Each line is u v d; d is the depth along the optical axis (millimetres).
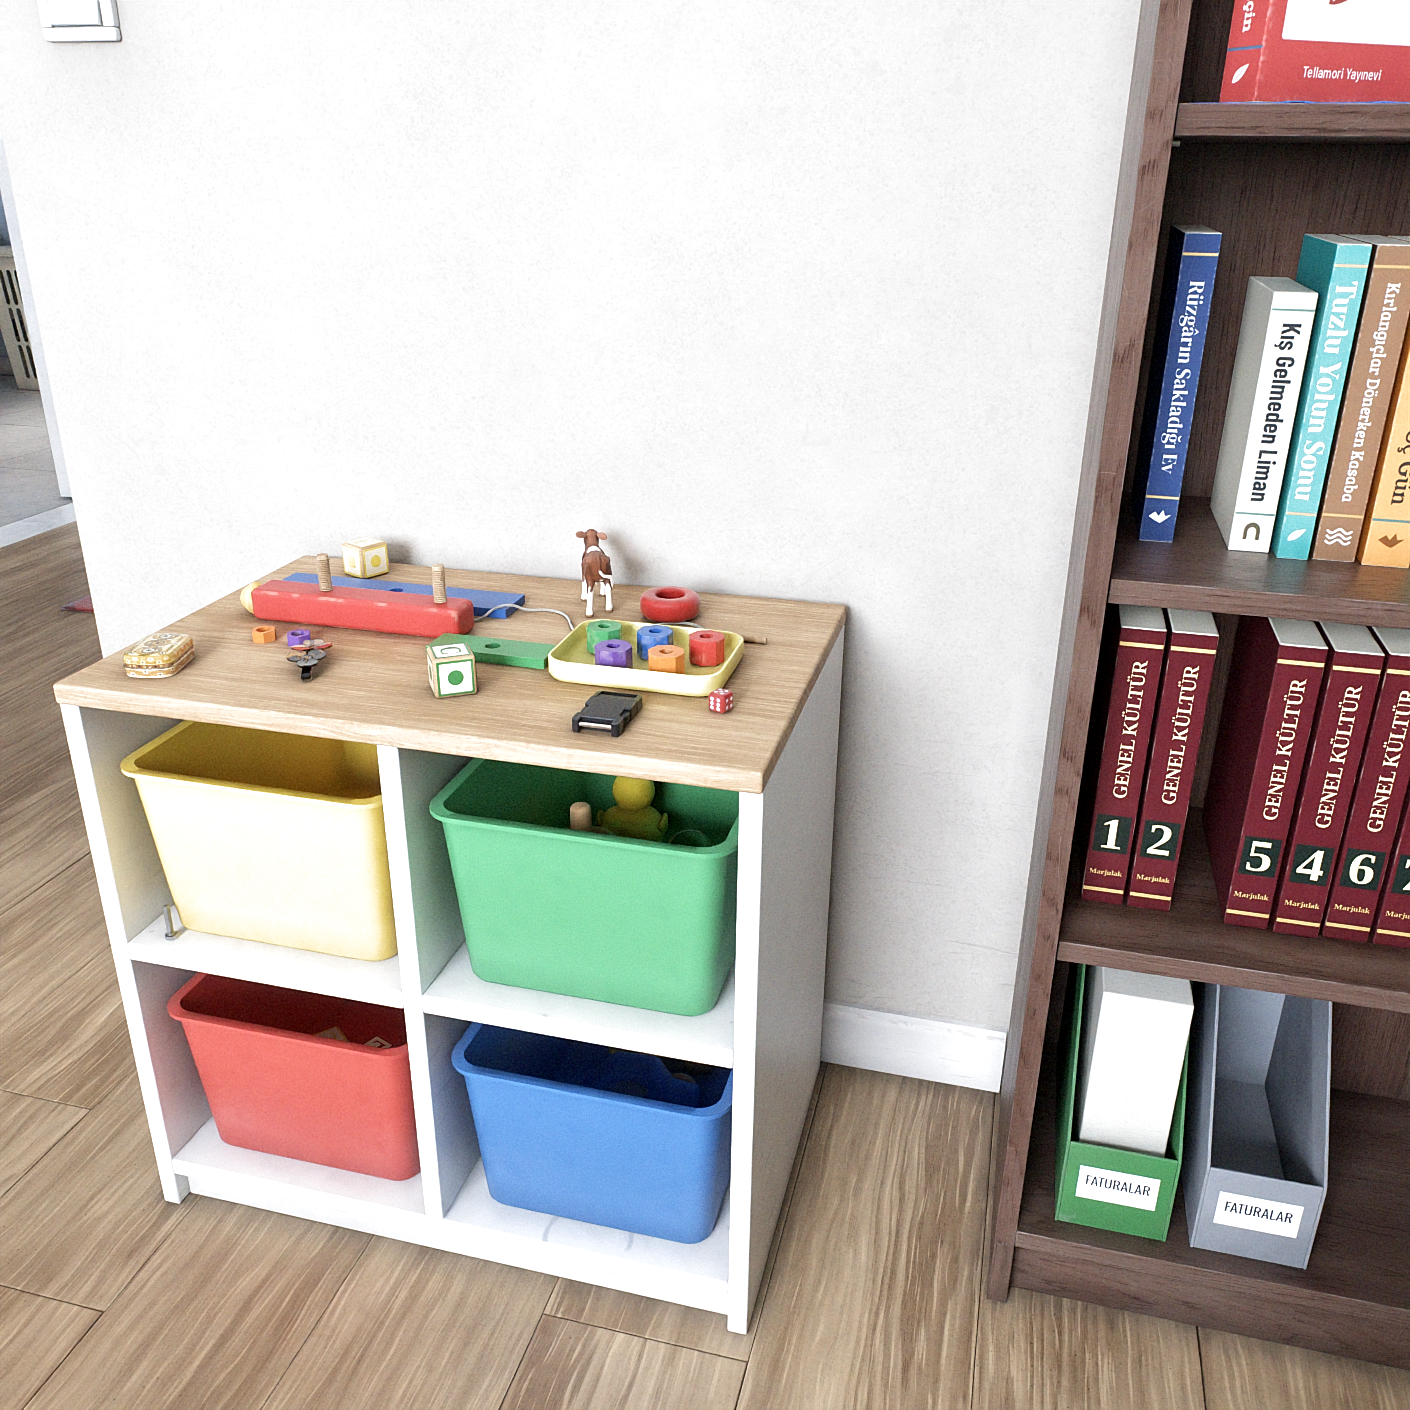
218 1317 1129
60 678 2495
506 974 1064
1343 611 851
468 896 1036
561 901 1012
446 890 1087
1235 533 945
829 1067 1449
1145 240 790
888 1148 1331
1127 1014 1047
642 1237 1144
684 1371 1083
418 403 1285
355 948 1096
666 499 1256
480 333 1239
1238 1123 1239
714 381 1198
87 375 1372
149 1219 1232
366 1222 1212
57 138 1275
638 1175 1108
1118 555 935
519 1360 1092
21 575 3098
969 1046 1398
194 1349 1098
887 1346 1108
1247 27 784
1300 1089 1153
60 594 2969
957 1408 1054
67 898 1760
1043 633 1210
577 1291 1158
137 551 1444
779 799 973
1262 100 789
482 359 1249
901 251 1111
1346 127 746
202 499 1395
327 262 1252
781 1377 1079
